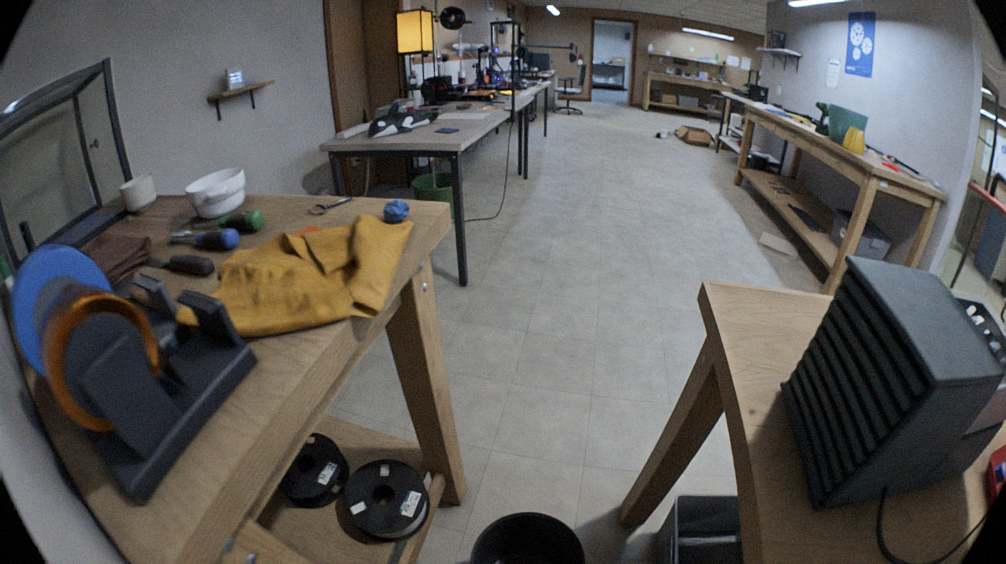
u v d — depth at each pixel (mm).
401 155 1648
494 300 1857
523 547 845
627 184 3302
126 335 158
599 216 2691
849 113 1527
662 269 2083
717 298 526
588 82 8100
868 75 1806
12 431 69
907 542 149
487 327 1688
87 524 103
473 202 2913
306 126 1868
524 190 3128
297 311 333
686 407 621
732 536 814
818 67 2567
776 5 3172
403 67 2753
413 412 738
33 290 129
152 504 153
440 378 712
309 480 755
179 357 252
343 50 2461
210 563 155
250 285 371
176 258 409
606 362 1491
